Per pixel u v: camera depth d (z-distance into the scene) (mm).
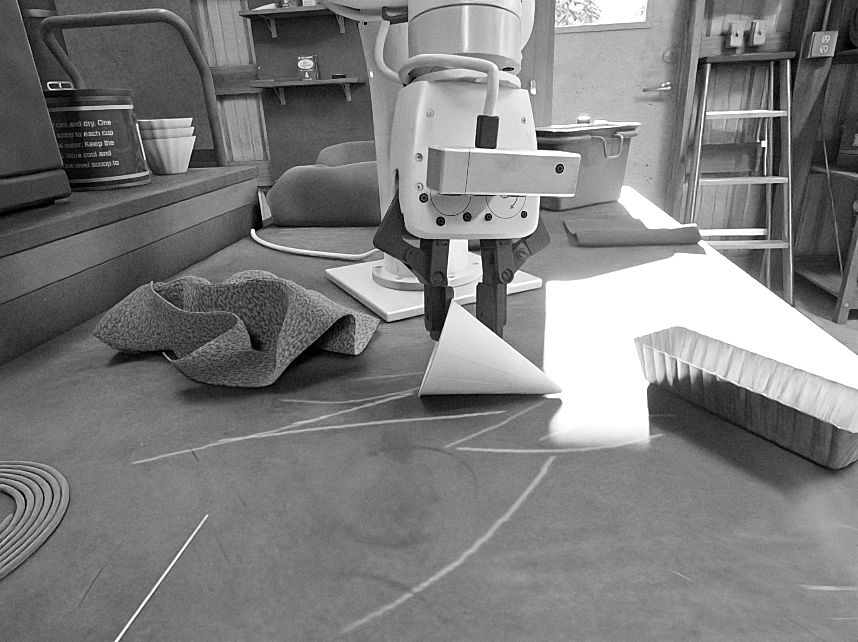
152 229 725
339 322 473
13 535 280
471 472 316
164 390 427
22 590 251
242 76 2996
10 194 601
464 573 249
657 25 2680
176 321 438
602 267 676
